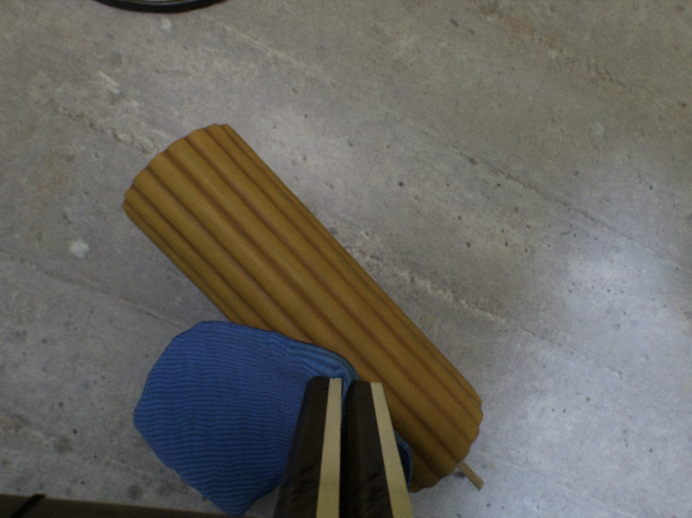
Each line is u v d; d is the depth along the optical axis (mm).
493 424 182
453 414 131
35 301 157
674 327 193
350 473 64
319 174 169
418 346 135
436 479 129
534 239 183
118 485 162
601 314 188
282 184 135
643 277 190
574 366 187
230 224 118
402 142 174
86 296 159
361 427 76
